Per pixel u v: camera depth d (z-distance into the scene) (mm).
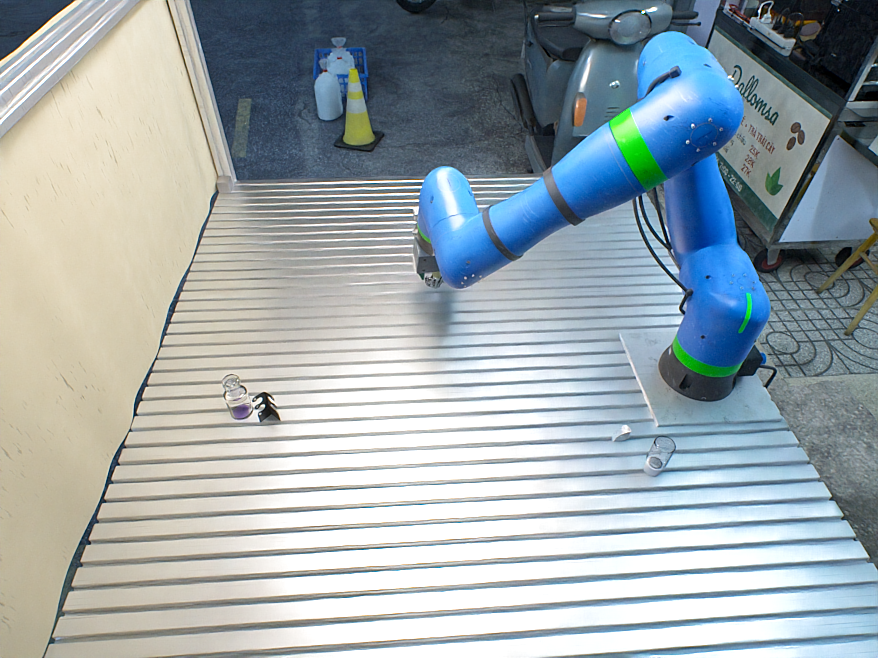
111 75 1103
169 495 1005
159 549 935
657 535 965
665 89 806
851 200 2455
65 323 910
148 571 909
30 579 811
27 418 815
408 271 1455
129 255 1147
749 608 883
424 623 860
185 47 1448
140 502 993
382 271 1453
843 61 2233
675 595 897
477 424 1121
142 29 1251
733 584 909
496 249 969
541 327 1317
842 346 2468
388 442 1088
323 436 1103
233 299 1378
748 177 2742
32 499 829
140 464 1060
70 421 923
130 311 1132
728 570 936
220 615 864
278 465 1049
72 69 976
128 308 1125
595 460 1067
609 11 2237
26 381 816
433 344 1273
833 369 2372
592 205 888
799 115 2382
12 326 795
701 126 779
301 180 1761
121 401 1077
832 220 2525
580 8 2277
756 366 1165
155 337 1240
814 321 2577
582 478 1040
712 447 1091
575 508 997
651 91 842
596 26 2272
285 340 1278
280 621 860
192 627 852
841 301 2678
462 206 1029
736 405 1151
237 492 1014
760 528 976
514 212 942
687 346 1115
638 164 827
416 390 1179
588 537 960
